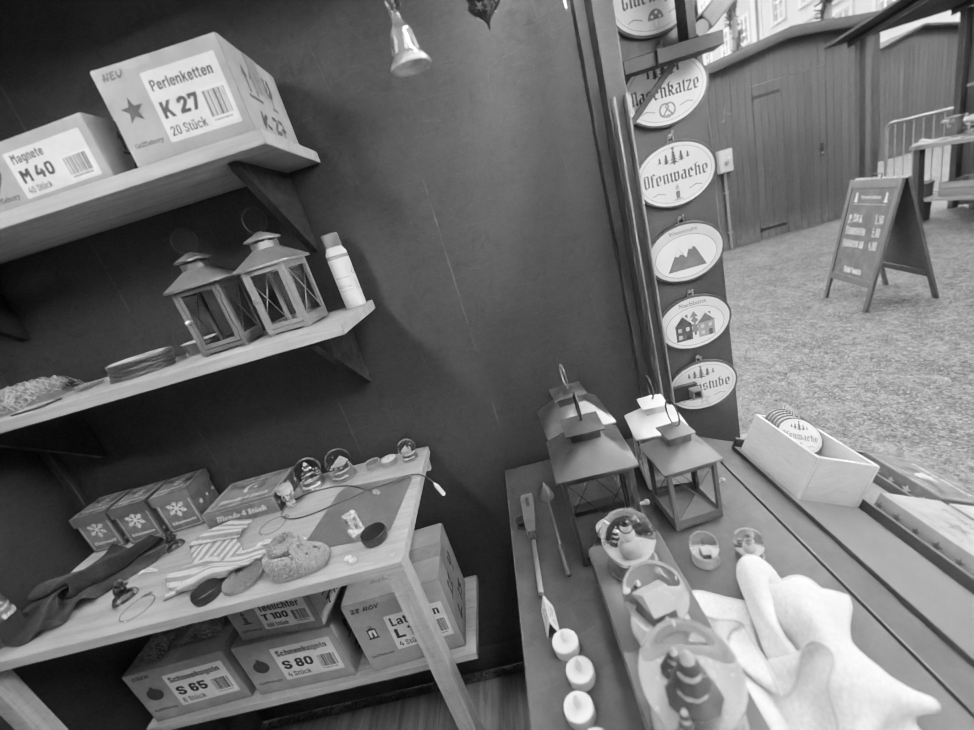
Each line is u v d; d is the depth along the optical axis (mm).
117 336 997
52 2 790
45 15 796
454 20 816
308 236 903
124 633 768
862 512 822
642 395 1070
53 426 985
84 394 827
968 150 4766
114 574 948
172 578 847
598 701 559
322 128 869
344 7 805
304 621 1010
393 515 862
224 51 643
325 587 747
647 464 877
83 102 843
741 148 5781
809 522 771
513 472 1101
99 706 1047
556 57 841
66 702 986
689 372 1059
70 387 957
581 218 940
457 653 1039
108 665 1090
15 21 798
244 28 811
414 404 1075
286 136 801
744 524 753
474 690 1383
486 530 1207
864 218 3148
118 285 959
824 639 483
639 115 838
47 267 942
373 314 997
